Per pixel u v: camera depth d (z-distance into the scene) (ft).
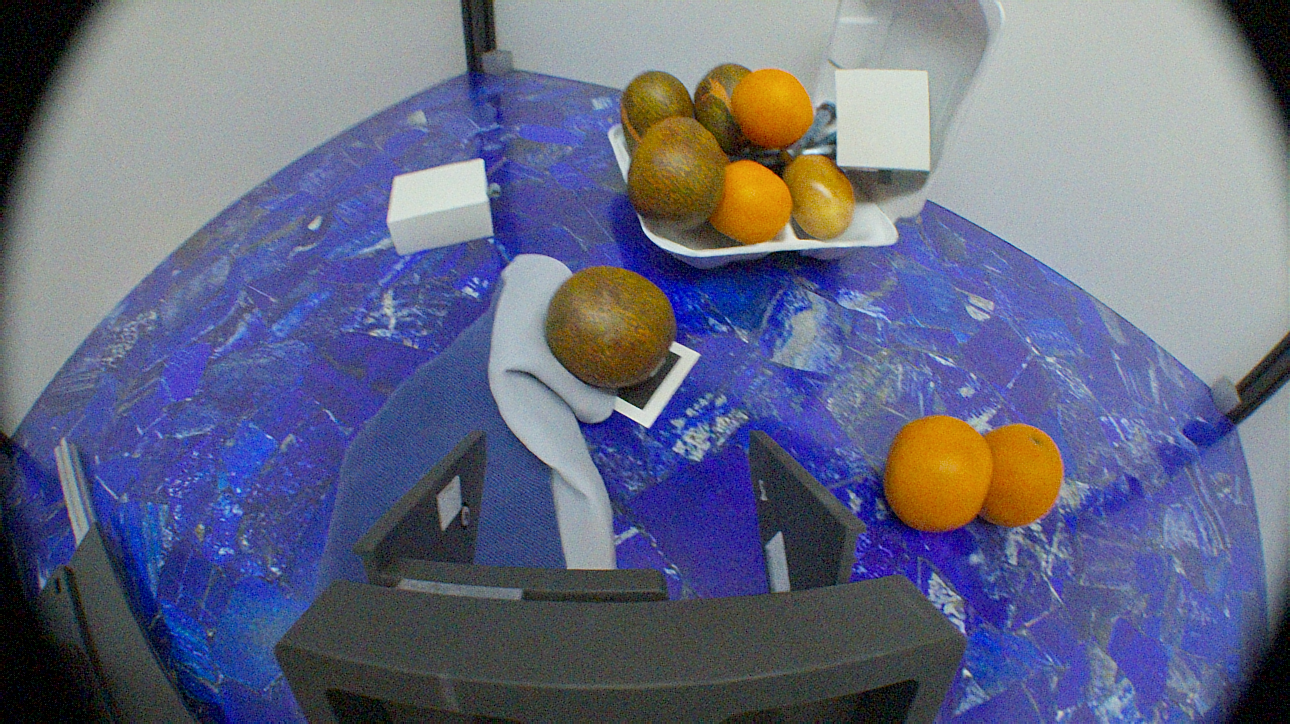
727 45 1.671
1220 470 0.983
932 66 1.052
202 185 1.222
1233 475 0.969
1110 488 0.934
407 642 0.165
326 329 1.047
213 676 0.512
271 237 1.266
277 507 0.757
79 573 0.449
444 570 0.246
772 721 0.204
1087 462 0.985
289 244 1.245
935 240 1.524
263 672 0.554
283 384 0.934
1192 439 1.069
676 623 0.197
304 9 1.210
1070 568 0.797
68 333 0.825
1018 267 1.515
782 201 1.134
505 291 0.960
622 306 0.807
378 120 1.815
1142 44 0.766
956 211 1.671
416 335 1.060
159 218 1.093
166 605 0.559
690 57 1.787
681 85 1.278
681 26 1.692
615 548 0.811
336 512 0.716
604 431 0.954
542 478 0.839
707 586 0.780
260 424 0.862
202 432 0.819
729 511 0.871
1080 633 0.695
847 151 1.170
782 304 1.223
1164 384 1.232
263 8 1.048
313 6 1.237
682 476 0.909
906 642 0.170
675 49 1.787
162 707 0.380
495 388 0.797
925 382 1.106
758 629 0.191
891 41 1.170
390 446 0.810
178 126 1.001
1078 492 0.926
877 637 0.177
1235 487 0.933
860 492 0.911
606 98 1.987
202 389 0.889
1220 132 0.721
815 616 0.198
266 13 1.073
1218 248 0.960
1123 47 0.826
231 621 0.593
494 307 1.040
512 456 0.876
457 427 0.905
